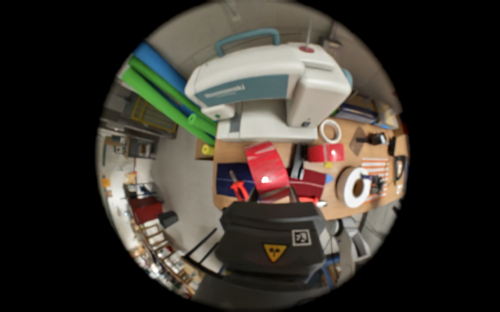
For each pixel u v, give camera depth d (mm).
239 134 310
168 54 141
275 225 63
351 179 208
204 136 612
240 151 374
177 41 108
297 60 81
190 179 1347
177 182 1441
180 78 248
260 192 122
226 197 369
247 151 148
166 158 1625
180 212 1374
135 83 114
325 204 255
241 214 78
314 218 59
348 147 262
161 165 1681
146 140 1656
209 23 86
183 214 1347
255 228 63
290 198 126
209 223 1180
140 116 742
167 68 173
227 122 322
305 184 298
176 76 226
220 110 199
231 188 365
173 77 219
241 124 307
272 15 72
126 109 492
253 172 124
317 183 287
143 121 814
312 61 76
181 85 271
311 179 294
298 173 294
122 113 437
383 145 186
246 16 80
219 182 382
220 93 146
